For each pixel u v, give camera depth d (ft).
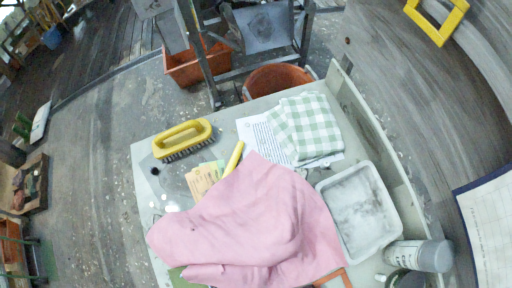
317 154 1.629
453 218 0.834
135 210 4.244
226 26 4.066
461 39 0.452
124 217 4.167
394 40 0.949
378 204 1.510
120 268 3.653
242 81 5.578
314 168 1.678
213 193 1.535
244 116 1.877
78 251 3.702
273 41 3.685
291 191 1.360
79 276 3.404
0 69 5.822
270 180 1.524
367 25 1.103
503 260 0.329
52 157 4.826
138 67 6.062
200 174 1.665
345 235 1.444
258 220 1.320
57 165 4.707
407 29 0.821
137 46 6.557
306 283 1.320
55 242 3.704
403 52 0.924
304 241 1.284
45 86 6.387
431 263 0.786
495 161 0.522
